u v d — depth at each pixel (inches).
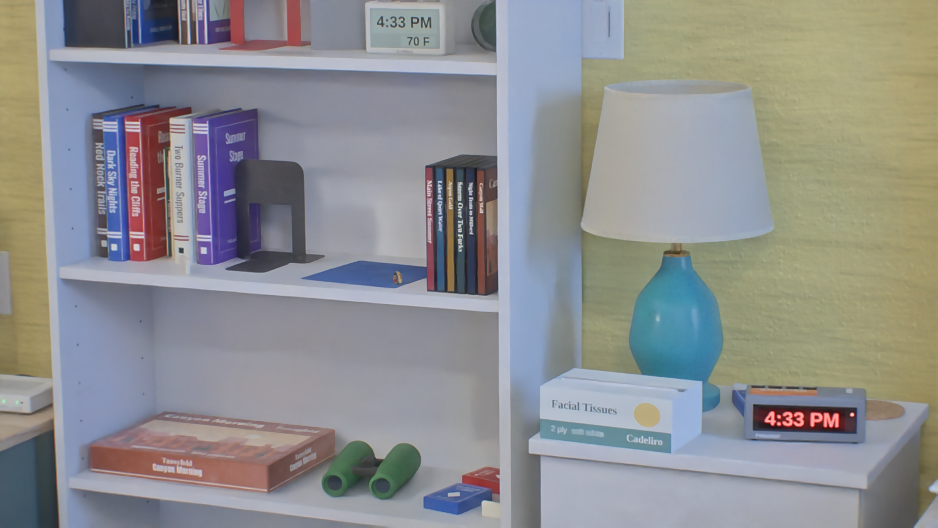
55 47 134.25
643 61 131.05
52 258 135.88
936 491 104.14
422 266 134.96
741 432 120.13
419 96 136.13
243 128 138.61
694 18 129.32
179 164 135.28
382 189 138.30
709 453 115.97
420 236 137.80
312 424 143.38
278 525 145.80
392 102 136.95
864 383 129.06
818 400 117.18
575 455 118.25
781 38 127.42
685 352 123.26
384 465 134.04
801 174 128.37
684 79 130.22
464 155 130.04
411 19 126.63
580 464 118.74
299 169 135.35
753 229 120.89
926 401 127.75
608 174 121.42
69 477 138.61
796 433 117.70
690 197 119.24
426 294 126.44
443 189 125.71
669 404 115.57
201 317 145.36
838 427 117.21
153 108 141.70
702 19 129.13
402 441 140.91
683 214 119.24
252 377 144.59
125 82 141.86
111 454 138.13
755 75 128.43
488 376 137.61
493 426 138.09
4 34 149.06
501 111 122.01
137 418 145.91
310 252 140.35
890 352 128.10
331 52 129.42
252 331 143.97
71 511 139.24
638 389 117.86
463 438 139.09
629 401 116.59
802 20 126.73
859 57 125.78
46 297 151.49
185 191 135.54
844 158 127.17
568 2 129.45
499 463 138.38
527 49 123.89
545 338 129.51
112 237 137.63
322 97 138.86
